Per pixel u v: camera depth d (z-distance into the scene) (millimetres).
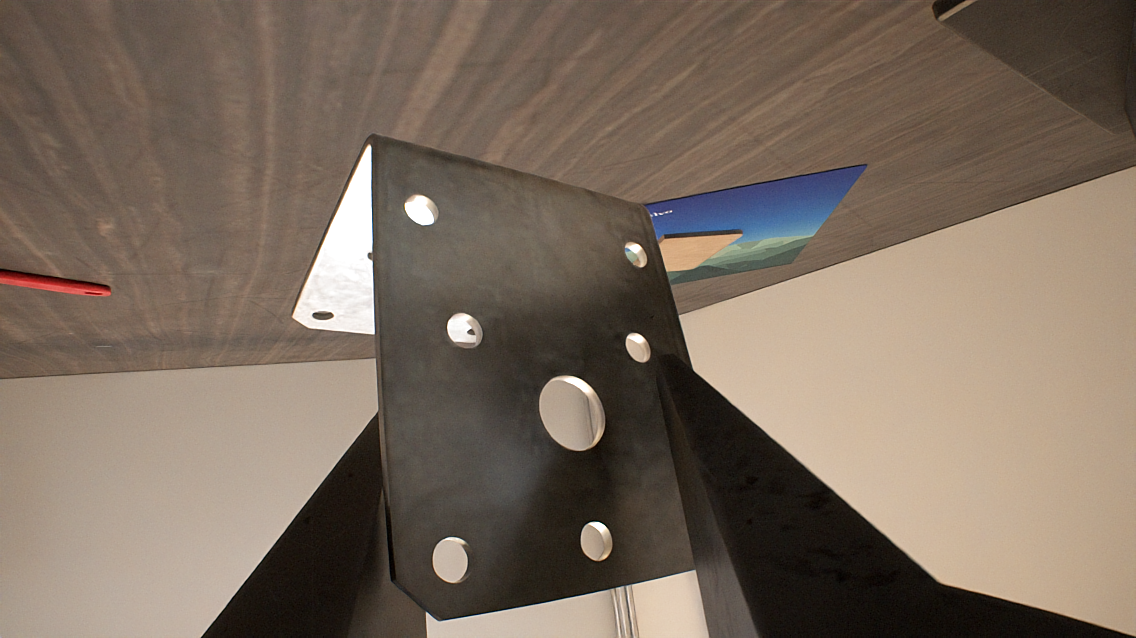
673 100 258
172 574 707
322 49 186
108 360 640
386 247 77
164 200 272
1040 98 296
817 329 721
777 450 62
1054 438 500
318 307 131
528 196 98
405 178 85
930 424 599
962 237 567
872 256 655
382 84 213
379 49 192
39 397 673
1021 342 522
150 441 728
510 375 80
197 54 176
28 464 654
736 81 247
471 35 193
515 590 66
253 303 491
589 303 94
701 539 65
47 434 669
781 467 60
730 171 352
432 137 260
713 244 504
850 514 53
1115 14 146
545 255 94
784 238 533
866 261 662
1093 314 474
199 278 400
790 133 307
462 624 898
